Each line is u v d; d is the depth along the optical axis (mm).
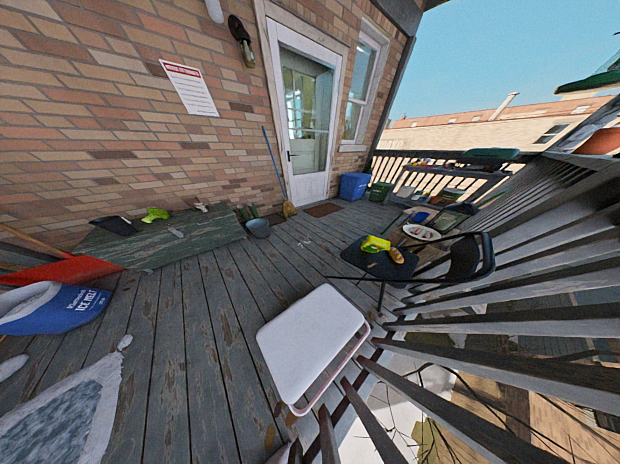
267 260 1221
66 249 1050
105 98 754
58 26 591
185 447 462
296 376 408
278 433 485
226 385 581
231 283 1014
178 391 567
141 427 494
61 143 765
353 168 2549
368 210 2187
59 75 652
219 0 759
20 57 587
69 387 570
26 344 699
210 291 958
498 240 539
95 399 546
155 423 501
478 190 1750
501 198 1147
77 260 916
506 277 399
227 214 1176
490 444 159
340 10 1064
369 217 1971
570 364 164
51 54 617
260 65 1010
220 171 1310
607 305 182
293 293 947
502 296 341
